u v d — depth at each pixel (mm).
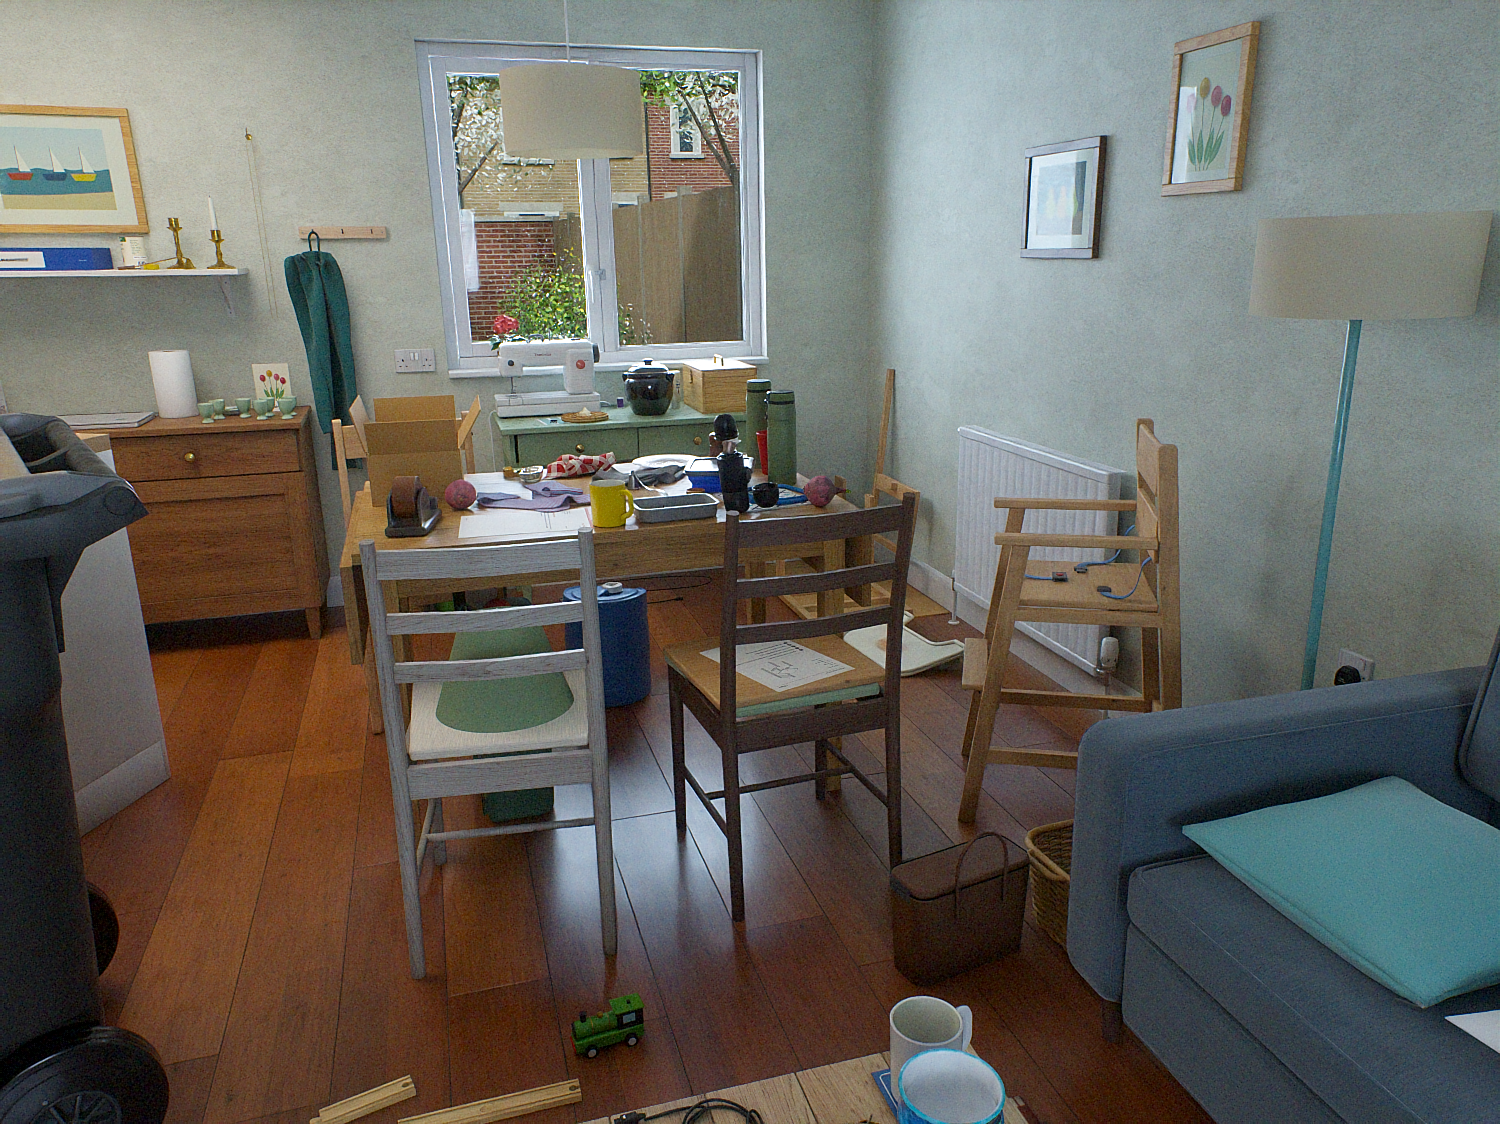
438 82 4150
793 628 2207
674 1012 2057
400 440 2711
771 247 4581
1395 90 2181
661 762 3045
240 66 3897
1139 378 3014
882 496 4819
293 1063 1958
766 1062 1929
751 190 4572
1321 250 1929
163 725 3359
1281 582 2582
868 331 4794
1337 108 2314
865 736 3182
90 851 2665
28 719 1482
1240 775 1777
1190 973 1595
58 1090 1635
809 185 4560
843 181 4595
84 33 3753
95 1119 1677
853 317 4760
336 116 4016
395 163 4108
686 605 4372
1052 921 2244
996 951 2183
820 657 2487
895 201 4406
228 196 3986
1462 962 1383
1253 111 2535
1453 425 2122
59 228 3854
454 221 4288
